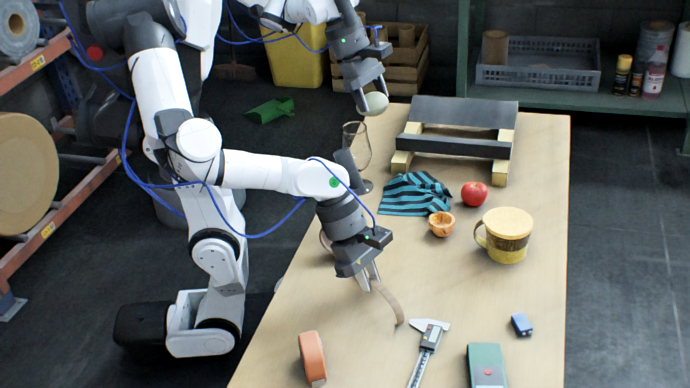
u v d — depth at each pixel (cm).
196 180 117.3
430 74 390.7
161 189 277.9
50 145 269.8
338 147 332.0
